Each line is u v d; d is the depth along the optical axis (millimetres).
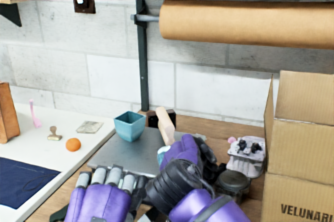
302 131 746
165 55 1525
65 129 1666
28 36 1749
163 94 1608
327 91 1006
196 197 640
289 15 1122
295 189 822
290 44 1163
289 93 1040
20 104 1934
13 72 1880
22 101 1941
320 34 1103
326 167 771
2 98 1490
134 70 1611
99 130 1651
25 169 1379
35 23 1703
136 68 1603
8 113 1527
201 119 1561
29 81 1864
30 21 1708
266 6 1157
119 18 1534
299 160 784
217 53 1439
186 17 1230
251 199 1077
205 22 1210
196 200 636
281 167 808
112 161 1179
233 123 1523
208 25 1209
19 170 1374
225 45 1414
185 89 1556
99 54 1646
